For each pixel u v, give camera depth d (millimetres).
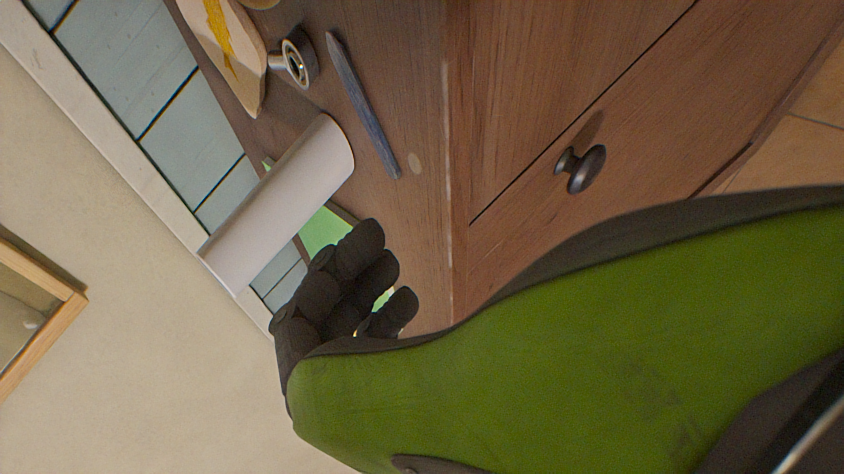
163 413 770
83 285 508
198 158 477
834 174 618
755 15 334
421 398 64
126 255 514
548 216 372
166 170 466
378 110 231
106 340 584
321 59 239
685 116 393
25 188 406
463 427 58
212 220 543
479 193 272
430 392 62
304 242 550
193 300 624
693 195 595
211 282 620
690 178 540
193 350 699
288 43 235
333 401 81
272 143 401
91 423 680
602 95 276
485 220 300
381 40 191
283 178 283
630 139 359
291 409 98
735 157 585
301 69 243
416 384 64
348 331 148
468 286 362
